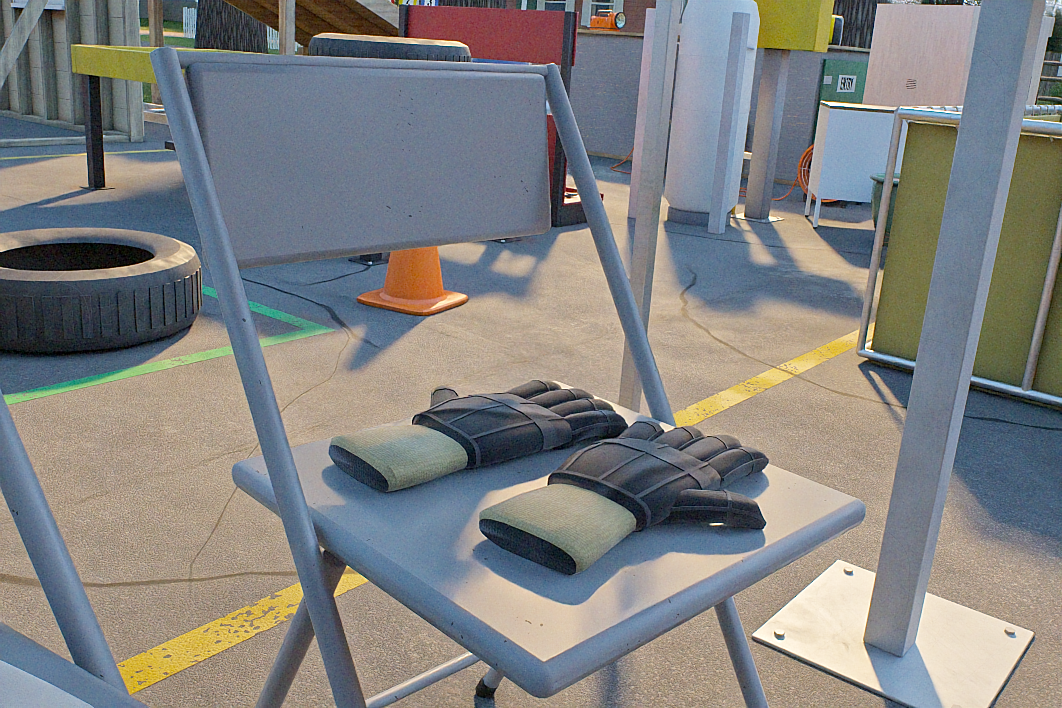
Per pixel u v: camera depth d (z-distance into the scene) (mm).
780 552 772
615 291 1047
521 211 1053
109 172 5368
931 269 2703
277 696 873
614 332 2995
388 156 930
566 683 614
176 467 1902
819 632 1487
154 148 6457
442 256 3860
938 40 5738
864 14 8764
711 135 4771
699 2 4665
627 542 761
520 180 1047
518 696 1306
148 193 4807
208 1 11117
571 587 693
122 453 1946
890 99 6045
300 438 2075
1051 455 2255
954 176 1261
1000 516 1928
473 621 647
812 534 804
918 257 2719
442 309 3093
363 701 738
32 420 2071
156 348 2574
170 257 2653
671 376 2628
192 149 773
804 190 5936
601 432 941
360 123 905
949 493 2018
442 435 872
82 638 591
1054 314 2528
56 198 4531
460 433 866
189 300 2682
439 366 2583
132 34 6521
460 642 653
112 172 5374
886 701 1343
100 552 1583
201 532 1667
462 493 825
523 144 1045
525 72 1046
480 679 1295
